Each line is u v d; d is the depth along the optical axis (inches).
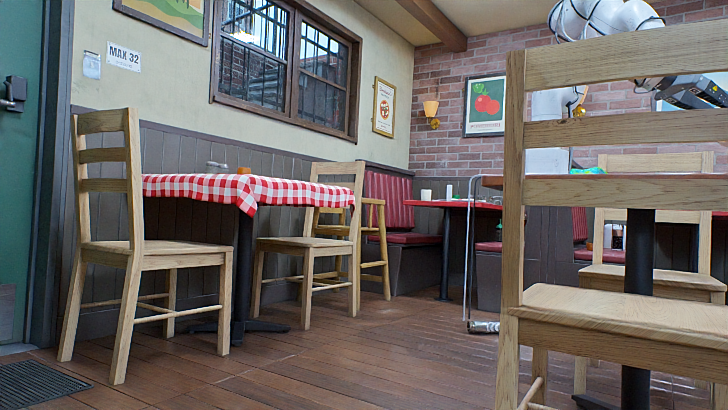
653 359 31.35
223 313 76.35
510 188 35.26
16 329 77.68
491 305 124.04
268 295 118.71
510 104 34.86
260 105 118.15
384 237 131.66
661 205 30.34
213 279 103.98
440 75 177.23
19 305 77.86
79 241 71.98
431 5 144.92
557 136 33.44
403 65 176.80
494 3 144.66
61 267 77.97
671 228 135.82
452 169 173.07
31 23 78.05
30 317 78.13
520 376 73.62
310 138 131.55
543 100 50.46
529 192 34.93
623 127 31.08
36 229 78.29
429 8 143.79
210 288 103.38
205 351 77.96
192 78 98.26
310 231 117.41
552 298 40.56
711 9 133.48
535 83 33.96
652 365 31.36
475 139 168.64
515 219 35.22
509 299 35.85
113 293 85.30
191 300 99.24
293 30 127.69
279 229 121.47
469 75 171.00
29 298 77.88
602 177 44.20
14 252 76.97
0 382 61.21
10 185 76.19
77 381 62.68
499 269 123.26
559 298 40.78
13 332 77.36
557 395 66.52
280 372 69.52
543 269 117.30
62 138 77.38
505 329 35.82
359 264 118.00
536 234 118.55
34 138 78.74
